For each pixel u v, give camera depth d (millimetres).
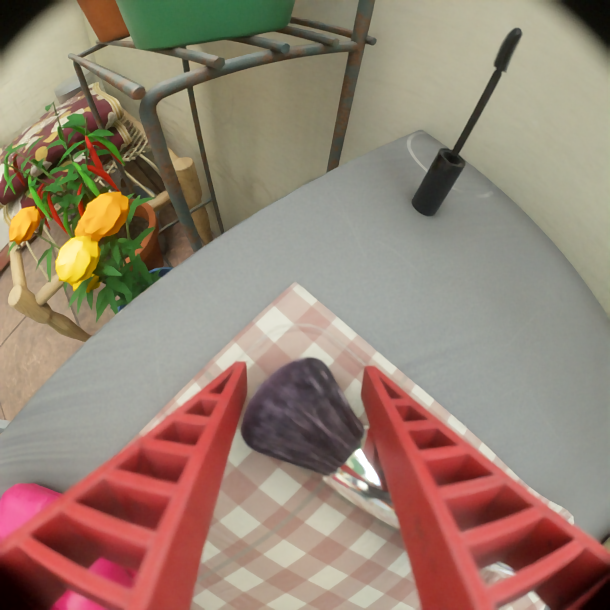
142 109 99
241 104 363
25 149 387
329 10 159
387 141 244
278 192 474
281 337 117
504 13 75
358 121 250
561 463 102
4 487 68
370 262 138
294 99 286
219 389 80
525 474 100
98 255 169
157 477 51
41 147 394
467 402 114
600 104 71
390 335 124
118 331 112
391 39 153
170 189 154
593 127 87
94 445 91
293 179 414
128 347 110
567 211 145
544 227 172
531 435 109
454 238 151
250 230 139
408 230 149
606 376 126
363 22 126
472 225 159
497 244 155
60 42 513
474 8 86
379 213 152
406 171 172
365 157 173
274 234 139
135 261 245
